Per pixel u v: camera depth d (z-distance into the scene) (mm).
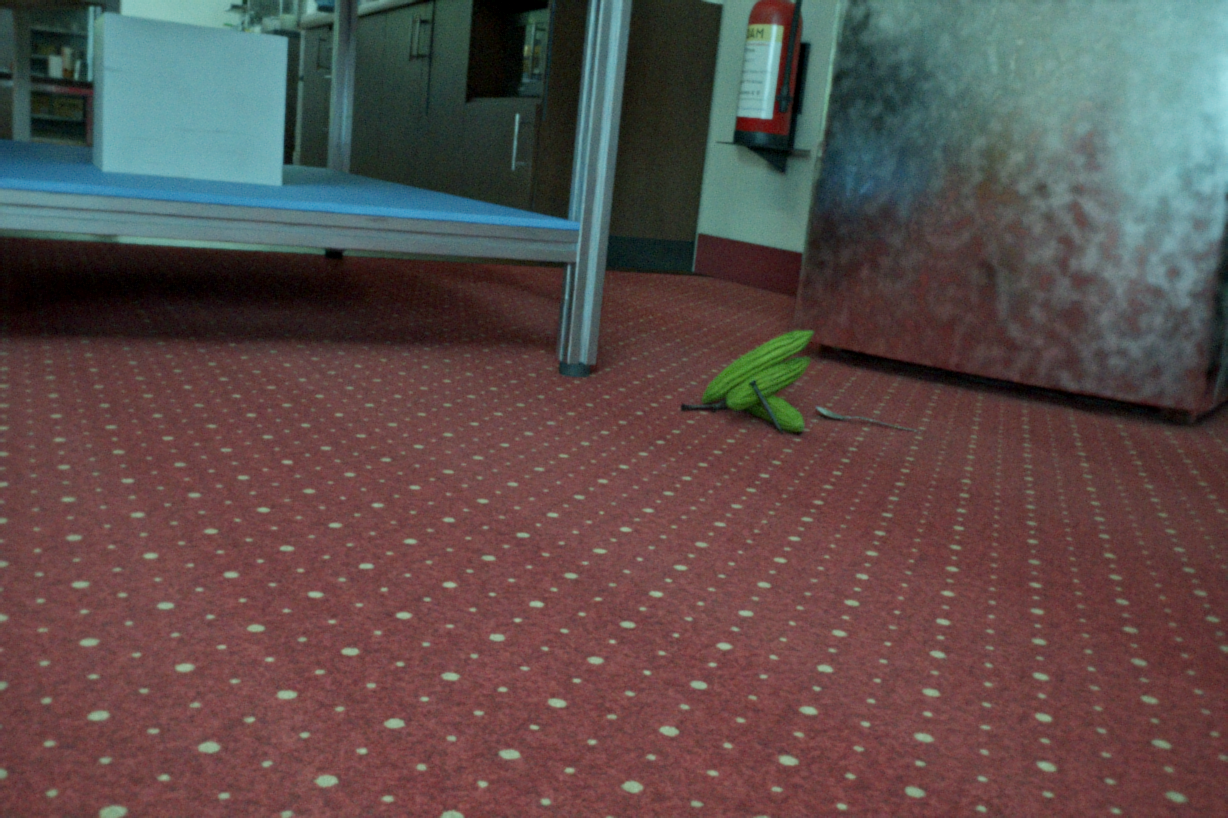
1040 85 1909
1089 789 688
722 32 3795
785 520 1169
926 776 683
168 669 718
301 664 744
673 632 857
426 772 631
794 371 1653
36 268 2401
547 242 1758
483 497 1141
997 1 1933
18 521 945
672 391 1785
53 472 1080
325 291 2506
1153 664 891
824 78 3321
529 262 3667
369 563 932
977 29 1958
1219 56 1780
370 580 897
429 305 2456
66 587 825
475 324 2257
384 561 940
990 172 1970
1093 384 1926
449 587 899
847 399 1870
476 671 759
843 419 1706
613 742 685
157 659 730
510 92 4043
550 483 1214
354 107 5481
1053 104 1902
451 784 622
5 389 1371
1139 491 1449
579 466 1293
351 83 3083
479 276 3115
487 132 3951
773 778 663
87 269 2464
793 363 1658
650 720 717
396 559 947
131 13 10856
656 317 2645
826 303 2195
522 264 3560
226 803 583
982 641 902
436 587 896
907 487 1350
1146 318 1876
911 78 2039
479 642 805
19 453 1127
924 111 2029
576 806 613
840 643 869
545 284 3087
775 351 1637
